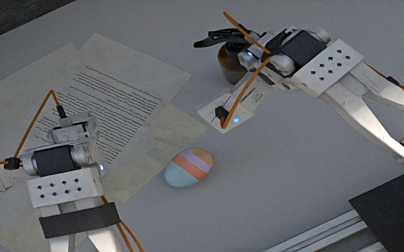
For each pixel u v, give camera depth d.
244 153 0.816
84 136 0.613
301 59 0.538
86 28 0.884
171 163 0.783
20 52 0.885
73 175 0.528
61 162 0.534
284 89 0.642
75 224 0.529
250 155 0.815
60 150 0.536
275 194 0.799
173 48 0.863
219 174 0.813
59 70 0.871
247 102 0.587
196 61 0.855
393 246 0.733
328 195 0.792
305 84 0.533
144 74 0.857
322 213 0.787
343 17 0.851
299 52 0.539
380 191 0.751
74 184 0.527
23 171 0.595
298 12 0.859
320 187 0.796
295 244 0.751
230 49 0.725
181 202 0.808
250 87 0.590
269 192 0.800
